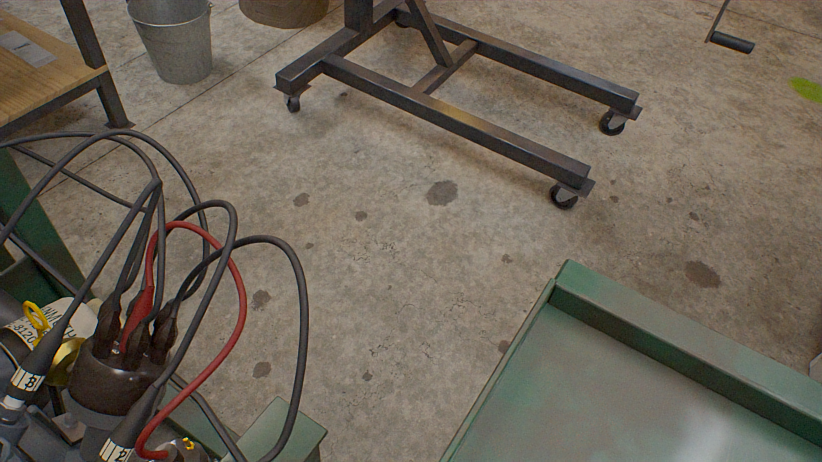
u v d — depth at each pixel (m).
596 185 1.961
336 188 1.871
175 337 0.589
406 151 2.010
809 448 0.280
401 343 1.517
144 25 1.965
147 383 0.576
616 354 0.307
